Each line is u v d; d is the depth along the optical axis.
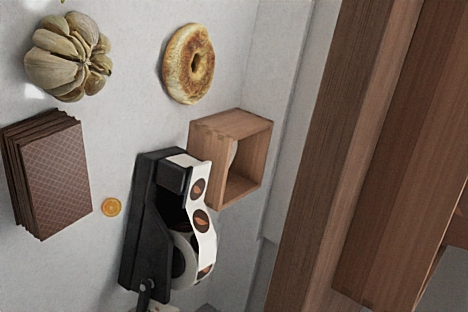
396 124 0.398
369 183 0.422
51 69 0.414
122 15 0.505
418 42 0.375
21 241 0.503
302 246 0.397
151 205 0.612
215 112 0.726
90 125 0.524
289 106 0.733
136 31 0.530
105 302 0.670
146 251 0.621
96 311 0.660
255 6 0.712
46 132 0.434
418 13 0.366
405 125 0.394
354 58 0.335
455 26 0.357
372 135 0.388
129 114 0.569
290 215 0.397
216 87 0.703
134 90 0.561
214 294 0.940
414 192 0.401
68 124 0.450
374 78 0.333
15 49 0.419
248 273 0.875
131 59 0.539
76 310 0.622
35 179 0.437
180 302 0.863
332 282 0.467
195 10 0.601
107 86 0.524
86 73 0.436
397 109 0.395
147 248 0.619
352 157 0.362
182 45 0.566
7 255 0.495
